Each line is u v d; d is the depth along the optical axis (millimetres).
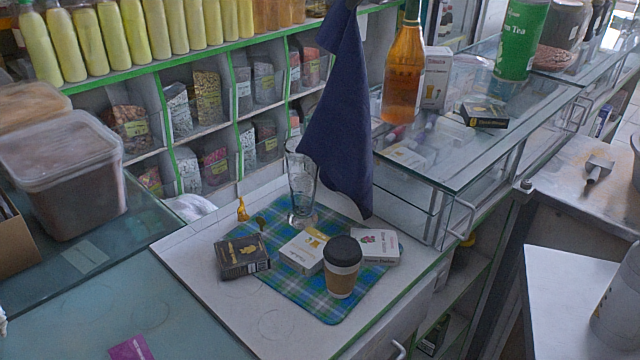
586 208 1043
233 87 2011
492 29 4674
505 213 1173
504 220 1184
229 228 927
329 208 982
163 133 1868
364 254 829
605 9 1528
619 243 1041
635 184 1101
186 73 2191
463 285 1188
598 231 1066
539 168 1210
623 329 768
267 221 941
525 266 967
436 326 1251
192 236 904
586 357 781
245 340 707
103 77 1577
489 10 4436
